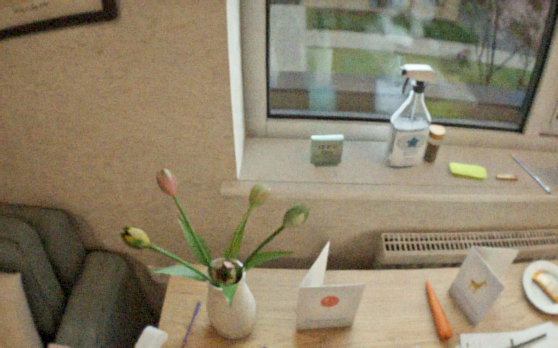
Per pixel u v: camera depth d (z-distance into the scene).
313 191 0.938
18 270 0.832
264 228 1.074
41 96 0.806
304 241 1.105
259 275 0.909
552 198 0.937
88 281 1.014
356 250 1.128
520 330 0.771
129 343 1.079
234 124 0.873
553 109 1.003
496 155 1.062
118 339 1.000
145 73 0.778
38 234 0.919
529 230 1.030
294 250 1.133
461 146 1.087
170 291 0.864
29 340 0.810
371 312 0.836
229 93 0.810
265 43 0.920
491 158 1.050
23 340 0.794
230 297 0.564
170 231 1.097
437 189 0.949
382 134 1.073
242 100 0.990
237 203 1.015
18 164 0.948
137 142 0.895
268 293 0.873
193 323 0.803
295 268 1.190
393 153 0.969
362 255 1.143
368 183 0.961
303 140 1.085
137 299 1.182
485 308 0.748
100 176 0.968
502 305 0.829
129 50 0.742
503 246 0.988
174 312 0.822
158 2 0.677
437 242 1.006
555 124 1.032
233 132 0.874
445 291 0.871
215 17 0.701
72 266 1.019
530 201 0.946
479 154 1.062
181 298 0.851
